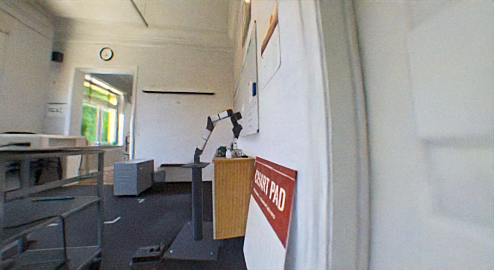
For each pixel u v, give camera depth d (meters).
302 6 0.397
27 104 1.930
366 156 0.328
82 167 2.903
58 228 1.068
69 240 0.944
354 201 0.326
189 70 2.831
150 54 2.664
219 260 0.880
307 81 0.389
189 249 0.956
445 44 0.193
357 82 0.336
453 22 0.183
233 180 1.011
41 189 0.468
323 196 0.325
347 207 0.320
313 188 0.363
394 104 0.271
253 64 1.093
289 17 0.507
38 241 0.900
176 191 2.230
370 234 0.314
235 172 1.018
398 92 0.263
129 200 1.764
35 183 2.028
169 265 0.817
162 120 2.655
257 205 0.830
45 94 2.173
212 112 2.892
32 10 1.899
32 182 1.989
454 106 0.186
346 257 0.312
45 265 0.572
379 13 0.291
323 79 0.334
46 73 2.175
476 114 0.166
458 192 0.185
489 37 0.153
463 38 0.175
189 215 1.479
